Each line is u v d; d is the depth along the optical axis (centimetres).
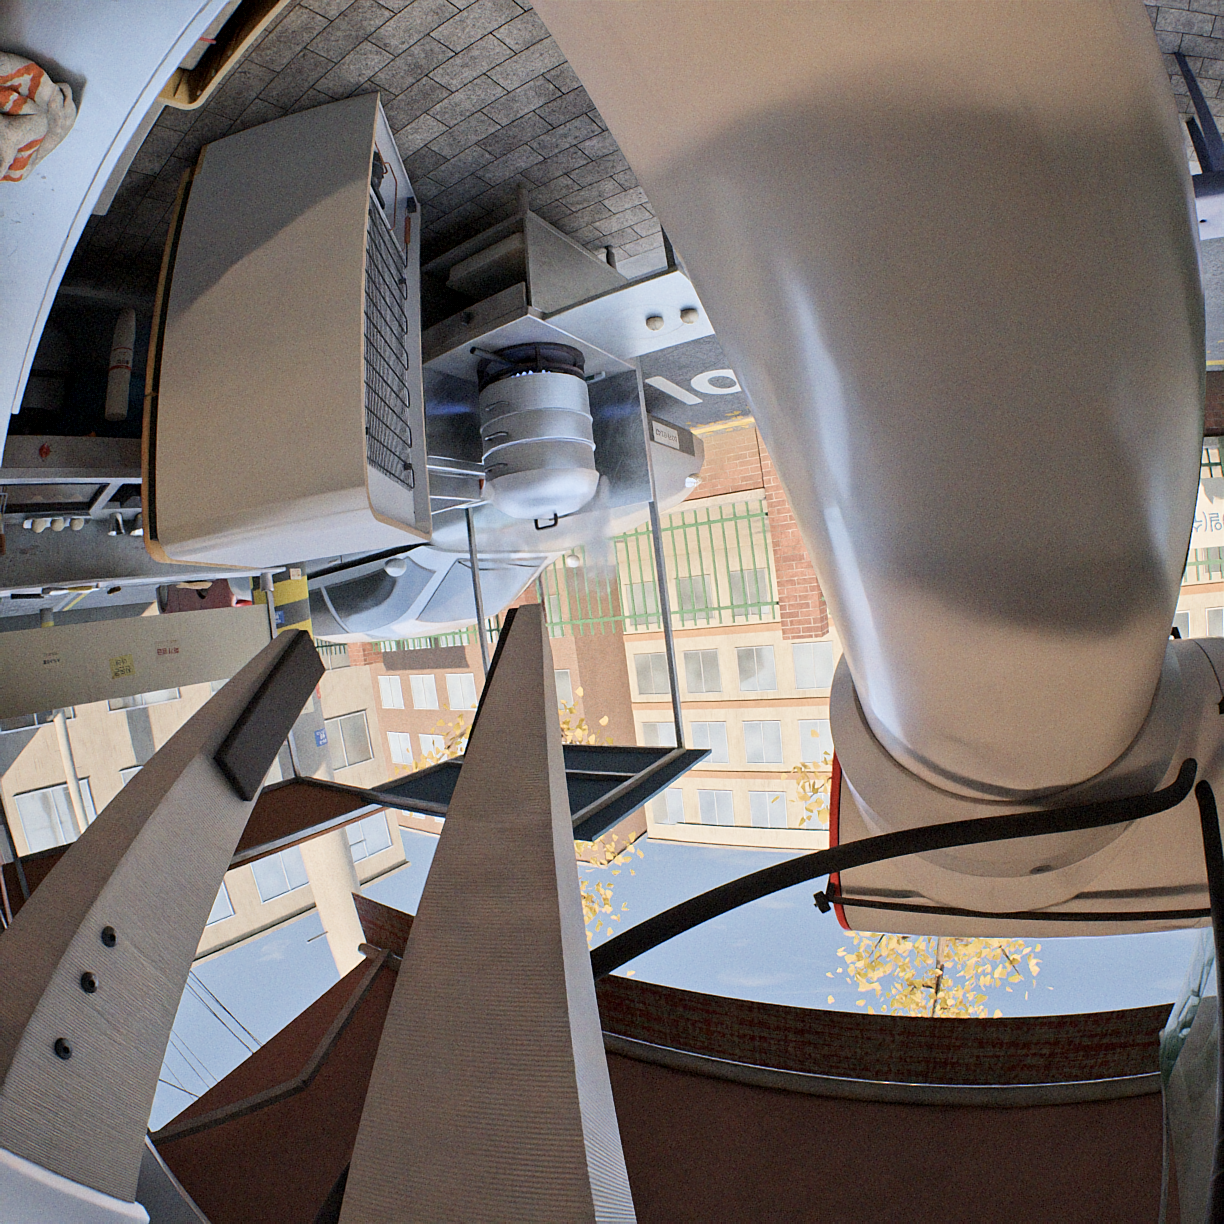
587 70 5.9
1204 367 5.9
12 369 42.7
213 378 99.4
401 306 141.4
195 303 97.8
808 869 11.7
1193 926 13.3
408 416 154.7
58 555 142.8
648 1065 114.7
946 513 7.7
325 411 102.5
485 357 165.8
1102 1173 51.8
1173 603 8.8
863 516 8.9
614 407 208.3
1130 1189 44.9
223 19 40.8
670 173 6.4
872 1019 93.4
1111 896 14.1
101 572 158.2
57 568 142.4
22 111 12.8
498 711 7.0
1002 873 13.3
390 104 105.8
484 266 166.0
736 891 11.4
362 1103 107.4
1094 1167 54.0
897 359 6.4
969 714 10.9
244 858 140.8
